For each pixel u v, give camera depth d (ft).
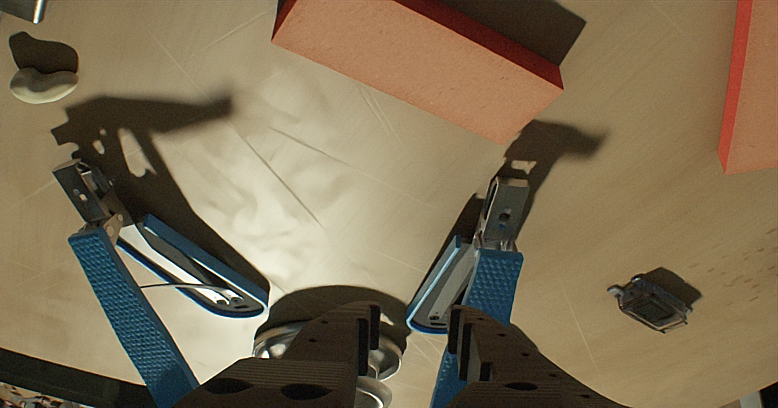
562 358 1.477
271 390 0.258
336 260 1.125
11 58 0.746
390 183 0.949
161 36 0.727
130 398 9.451
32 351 1.533
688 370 1.568
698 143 0.868
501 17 0.707
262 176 0.939
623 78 0.775
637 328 1.351
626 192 0.961
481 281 0.927
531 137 0.866
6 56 0.743
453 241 1.013
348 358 0.389
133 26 0.714
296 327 1.303
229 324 1.343
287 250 1.101
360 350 0.462
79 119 0.839
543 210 1.000
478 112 0.769
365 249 1.095
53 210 1.015
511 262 0.916
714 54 0.737
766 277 1.180
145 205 1.000
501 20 0.710
